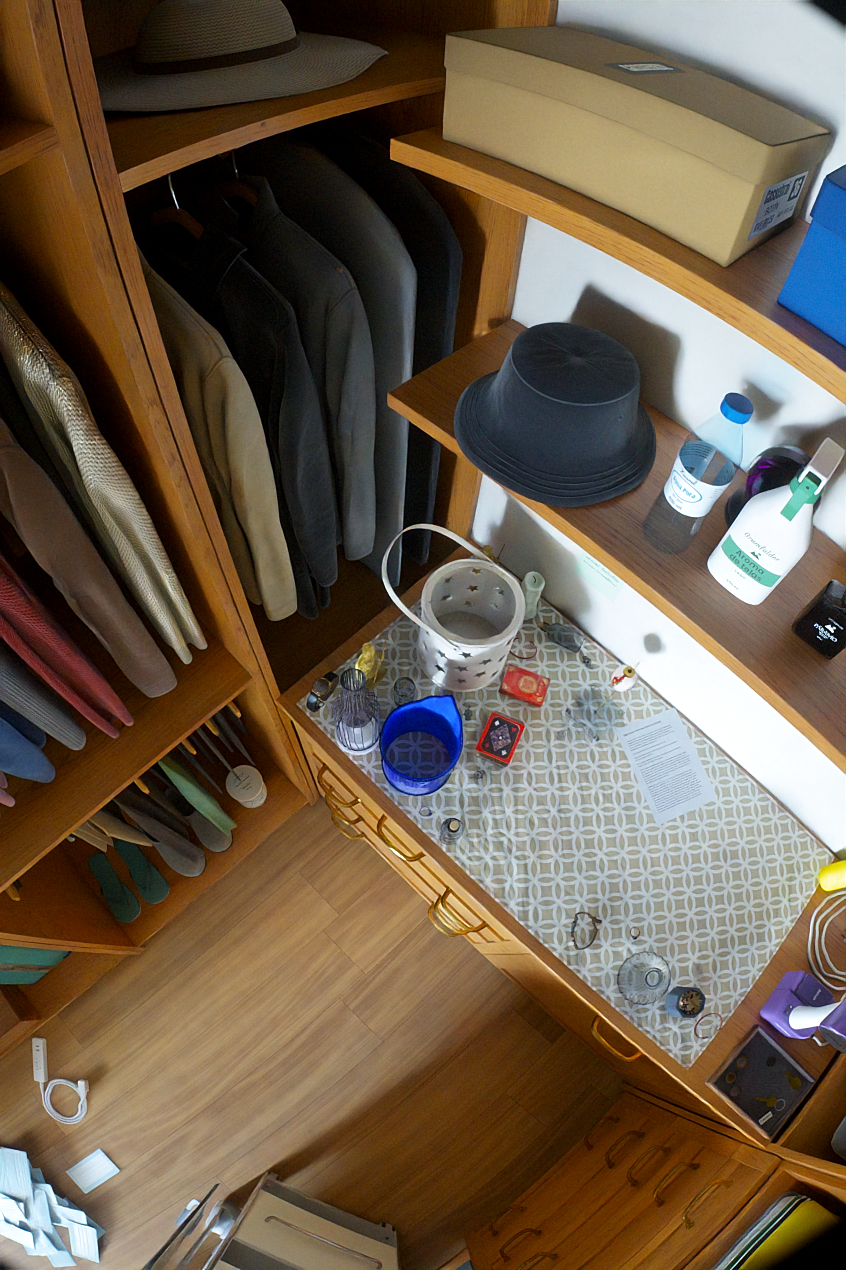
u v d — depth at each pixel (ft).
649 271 1.504
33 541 2.086
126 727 3.599
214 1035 5.603
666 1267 2.299
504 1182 4.870
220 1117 5.178
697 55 1.509
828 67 1.204
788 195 1.420
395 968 5.994
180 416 2.061
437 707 3.720
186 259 2.739
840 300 1.233
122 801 4.501
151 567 2.838
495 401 2.530
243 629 3.320
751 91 1.482
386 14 2.115
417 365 3.412
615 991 3.341
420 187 2.573
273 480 2.951
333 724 4.142
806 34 1.160
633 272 2.422
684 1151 3.435
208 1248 4.389
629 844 3.773
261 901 6.294
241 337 2.498
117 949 5.344
